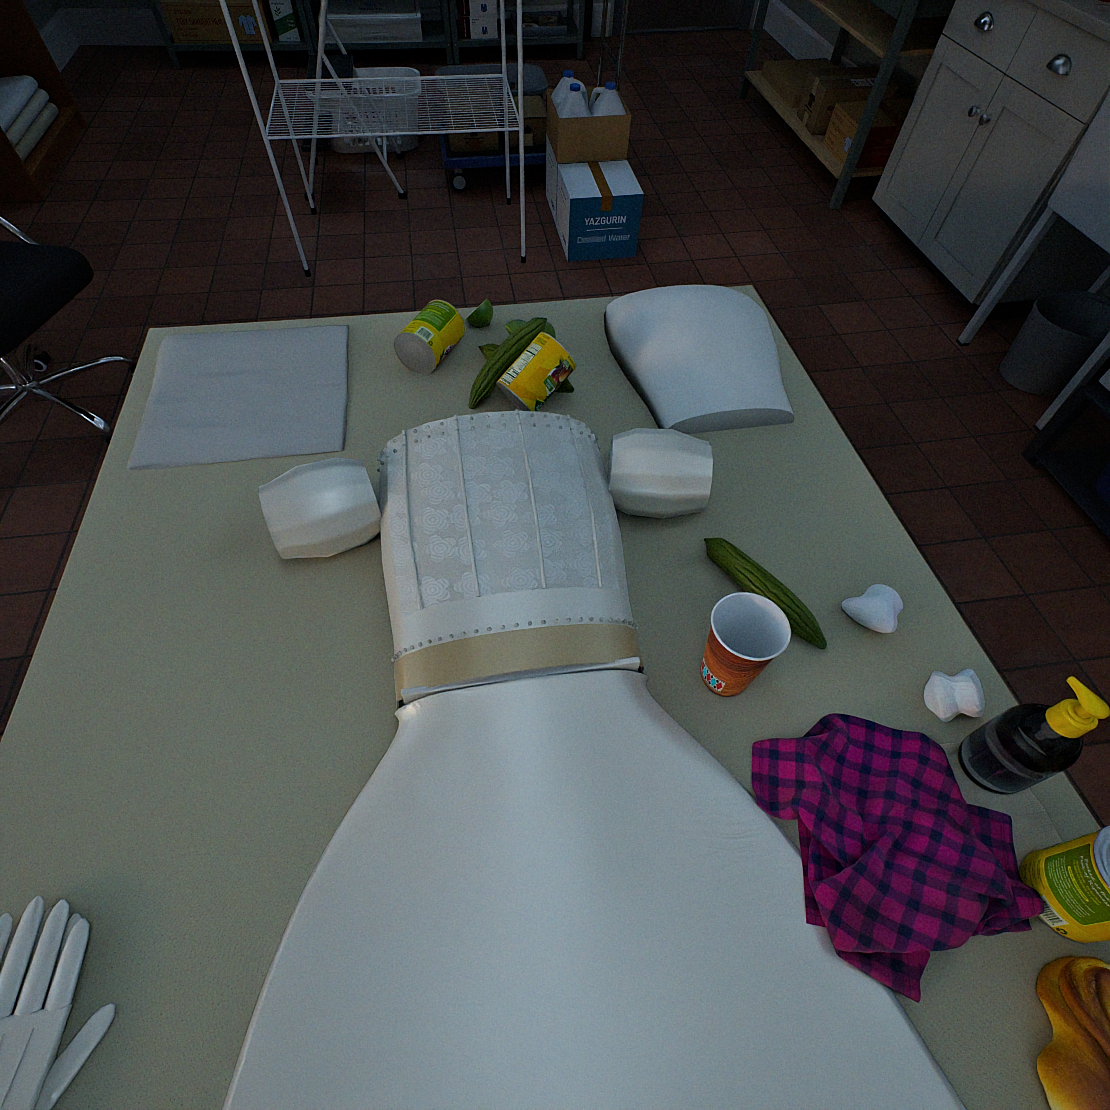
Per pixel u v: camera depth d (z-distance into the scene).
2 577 1.841
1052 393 2.362
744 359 1.010
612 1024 0.548
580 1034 0.544
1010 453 2.198
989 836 0.643
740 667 0.657
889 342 2.565
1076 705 0.577
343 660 0.750
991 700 0.733
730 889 0.609
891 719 0.717
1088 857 0.549
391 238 2.993
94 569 0.822
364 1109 0.515
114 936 0.587
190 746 0.688
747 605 0.690
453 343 1.067
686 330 1.021
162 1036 0.545
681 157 3.542
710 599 0.808
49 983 0.562
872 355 2.515
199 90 3.947
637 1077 0.528
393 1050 0.536
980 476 2.133
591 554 0.755
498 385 0.983
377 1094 0.521
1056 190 2.096
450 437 0.827
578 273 2.844
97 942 0.584
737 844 0.632
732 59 4.426
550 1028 0.546
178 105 3.809
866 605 0.766
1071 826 0.655
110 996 0.561
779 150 3.601
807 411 1.023
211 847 0.630
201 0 3.936
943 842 0.626
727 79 4.218
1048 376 2.307
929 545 1.958
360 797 0.650
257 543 0.850
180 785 0.664
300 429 0.982
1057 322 2.399
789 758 0.674
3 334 1.722
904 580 0.830
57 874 0.616
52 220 3.008
